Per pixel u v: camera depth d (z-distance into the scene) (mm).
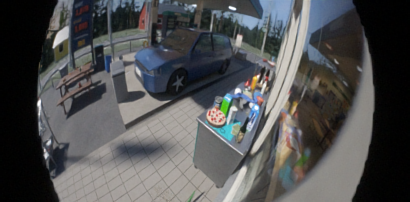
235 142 866
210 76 4182
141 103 2247
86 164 746
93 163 852
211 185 1281
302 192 59
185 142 1770
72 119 1043
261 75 3131
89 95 1720
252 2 3470
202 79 3827
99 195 586
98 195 574
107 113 1701
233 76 4740
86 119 1313
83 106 1490
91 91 1993
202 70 3269
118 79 1842
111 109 1825
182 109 2409
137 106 2140
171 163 1421
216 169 1094
